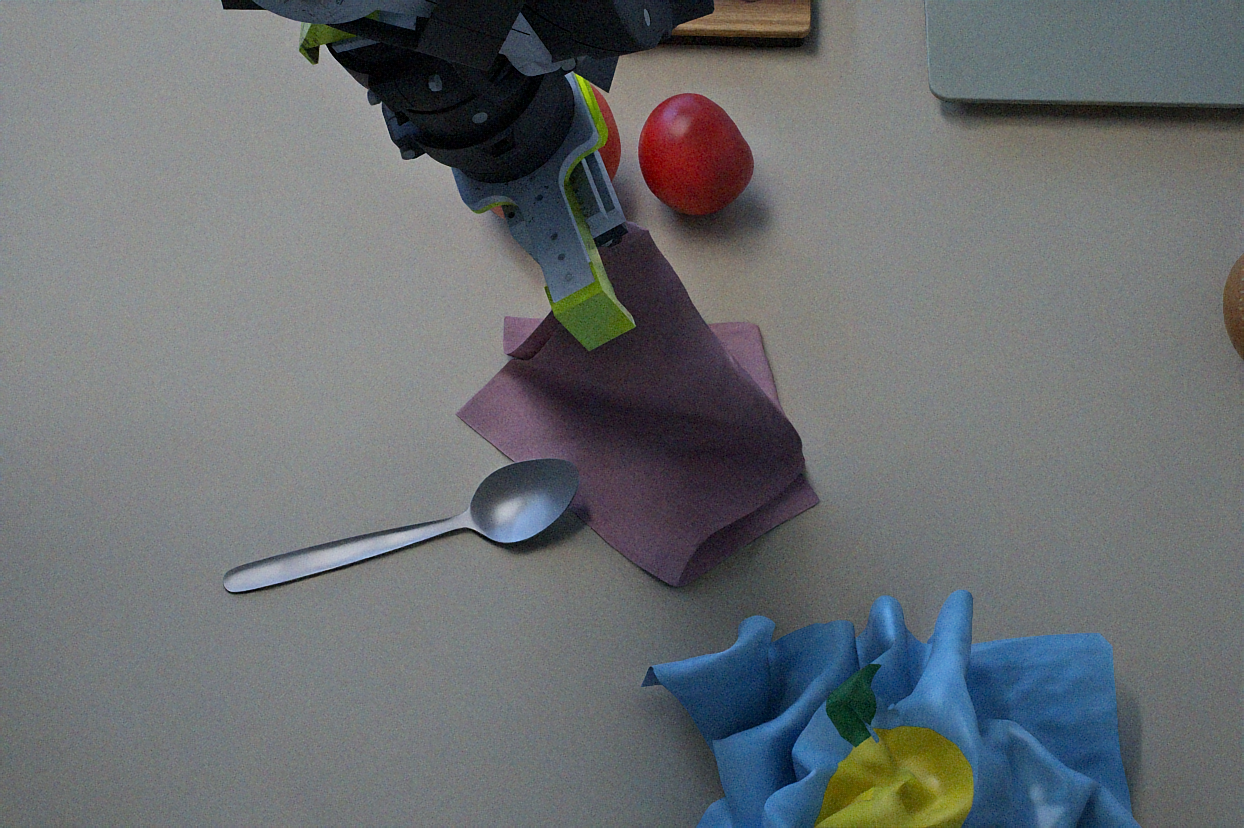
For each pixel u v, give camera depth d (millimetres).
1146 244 1193
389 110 853
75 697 1065
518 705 1064
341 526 1109
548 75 832
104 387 1147
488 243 1191
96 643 1078
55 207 1200
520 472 1115
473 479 1122
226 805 1039
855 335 1164
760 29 1237
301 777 1046
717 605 1089
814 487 1121
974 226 1198
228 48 1253
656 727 1059
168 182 1209
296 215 1199
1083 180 1212
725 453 1125
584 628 1083
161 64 1247
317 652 1076
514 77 803
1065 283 1180
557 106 850
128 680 1069
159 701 1064
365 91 1239
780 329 1166
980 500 1118
